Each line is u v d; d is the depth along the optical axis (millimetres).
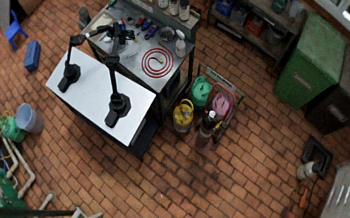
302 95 2447
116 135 1895
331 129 2428
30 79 3044
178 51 2016
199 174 2575
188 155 2652
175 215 2424
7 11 3048
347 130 2675
